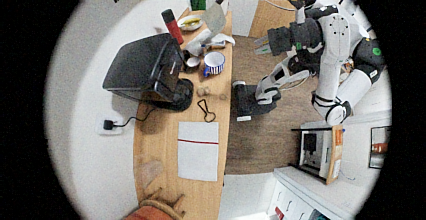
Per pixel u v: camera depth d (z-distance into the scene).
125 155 0.291
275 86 0.682
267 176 1.132
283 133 1.275
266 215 0.889
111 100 0.230
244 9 1.091
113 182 0.180
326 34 0.083
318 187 0.428
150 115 0.443
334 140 0.474
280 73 0.594
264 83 0.758
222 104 0.453
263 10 1.017
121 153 0.269
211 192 0.359
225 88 0.471
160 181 0.365
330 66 0.120
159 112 0.446
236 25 1.483
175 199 0.342
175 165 0.389
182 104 0.417
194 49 0.529
